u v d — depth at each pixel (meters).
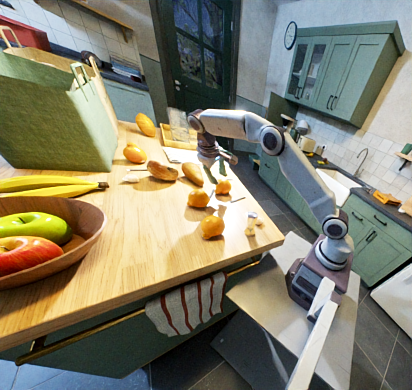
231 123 0.356
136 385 0.684
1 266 0.221
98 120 0.510
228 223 0.532
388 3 1.418
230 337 0.920
